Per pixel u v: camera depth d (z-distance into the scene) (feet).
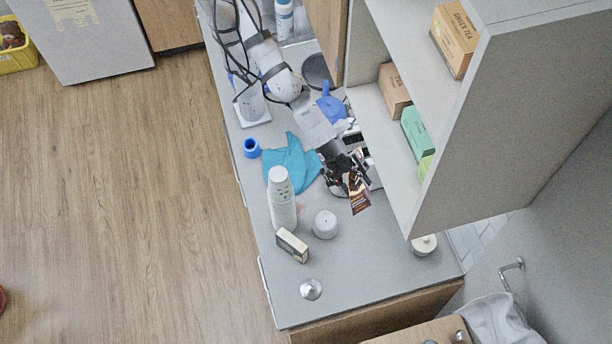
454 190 3.100
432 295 5.513
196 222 8.821
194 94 10.122
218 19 4.393
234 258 8.513
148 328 7.973
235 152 6.032
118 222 8.822
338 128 4.294
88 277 8.361
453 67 3.016
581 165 3.096
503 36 1.915
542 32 1.965
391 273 5.334
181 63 10.497
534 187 3.475
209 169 9.317
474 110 2.332
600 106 2.680
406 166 3.910
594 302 3.315
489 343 4.420
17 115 9.886
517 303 3.950
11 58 10.023
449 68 3.069
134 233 8.725
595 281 3.249
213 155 9.457
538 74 2.223
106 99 10.065
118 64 9.957
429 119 2.916
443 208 3.314
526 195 3.571
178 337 7.908
